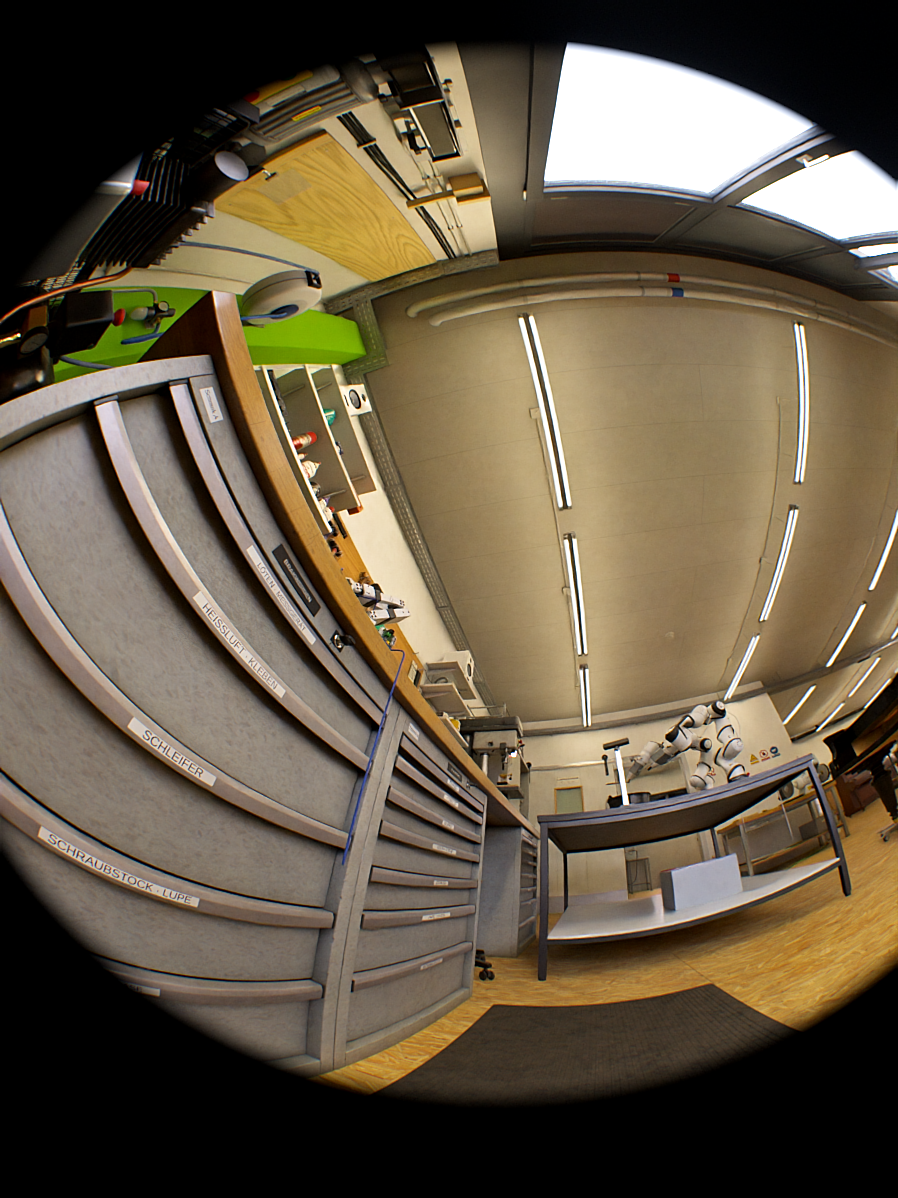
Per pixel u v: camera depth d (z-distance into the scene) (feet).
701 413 6.800
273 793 0.920
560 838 4.698
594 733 14.090
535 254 4.666
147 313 0.964
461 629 10.494
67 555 0.368
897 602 10.103
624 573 9.890
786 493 7.759
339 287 4.295
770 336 5.071
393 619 2.586
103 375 0.343
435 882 1.620
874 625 11.185
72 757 0.235
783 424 6.522
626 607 10.709
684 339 5.694
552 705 14.437
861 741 3.929
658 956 1.622
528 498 8.603
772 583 8.909
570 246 4.329
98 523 0.477
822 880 1.864
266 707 1.067
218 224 0.964
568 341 6.108
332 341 4.358
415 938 1.149
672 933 2.491
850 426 5.937
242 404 0.937
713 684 13.527
